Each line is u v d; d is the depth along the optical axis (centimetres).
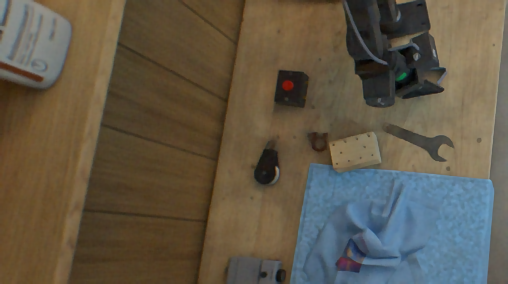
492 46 121.9
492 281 202.5
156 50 95.6
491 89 120.4
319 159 118.1
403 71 108.8
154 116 96.6
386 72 100.9
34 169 62.1
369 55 90.5
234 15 120.2
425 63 105.5
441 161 117.7
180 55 102.4
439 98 120.1
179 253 107.7
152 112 96.0
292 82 117.1
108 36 64.9
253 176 117.5
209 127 114.3
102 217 86.3
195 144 109.8
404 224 115.3
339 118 119.4
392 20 110.3
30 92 63.5
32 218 61.3
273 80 120.7
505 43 216.3
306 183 116.9
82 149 62.5
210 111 114.1
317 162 118.0
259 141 118.7
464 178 117.0
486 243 119.2
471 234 115.2
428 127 119.1
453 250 114.7
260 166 115.5
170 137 101.6
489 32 122.4
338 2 123.5
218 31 114.5
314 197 116.4
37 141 62.6
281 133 118.9
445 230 115.3
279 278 111.5
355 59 97.1
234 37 121.0
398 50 113.0
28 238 60.9
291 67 121.2
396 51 106.9
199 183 112.5
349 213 113.5
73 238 62.3
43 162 62.2
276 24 122.7
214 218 116.2
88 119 63.0
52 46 61.8
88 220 83.5
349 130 119.0
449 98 120.1
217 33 114.2
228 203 116.7
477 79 120.7
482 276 115.3
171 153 102.4
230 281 111.3
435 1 123.5
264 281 111.3
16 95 63.4
